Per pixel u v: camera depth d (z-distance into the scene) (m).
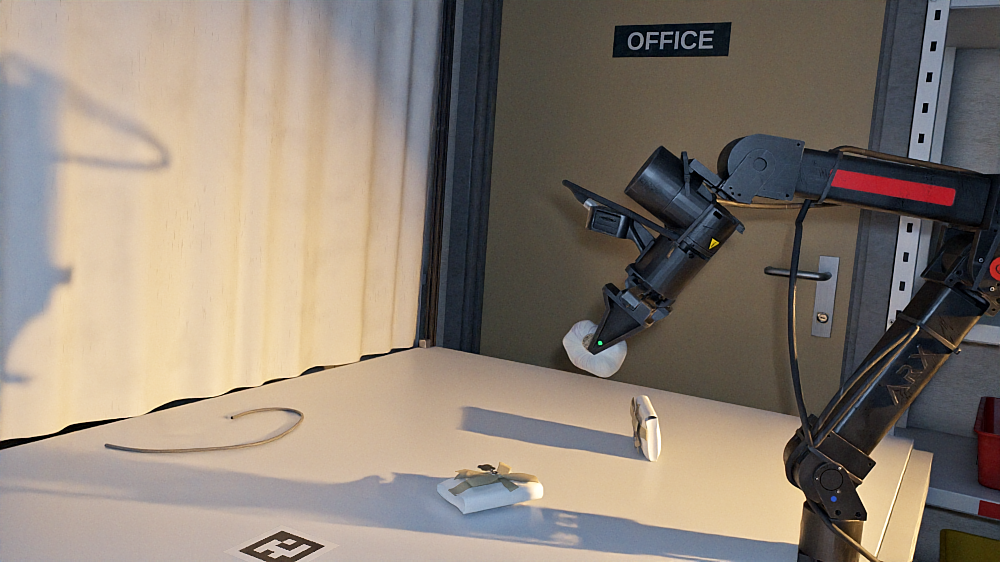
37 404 1.125
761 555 0.912
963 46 1.708
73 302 1.160
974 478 1.515
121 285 1.205
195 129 1.295
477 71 2.306
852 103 1.909
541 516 0.974
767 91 1.998
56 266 1.119
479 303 2.409
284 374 1.511
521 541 0.904
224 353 1.376
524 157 2.329
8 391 1.103
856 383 0.884
